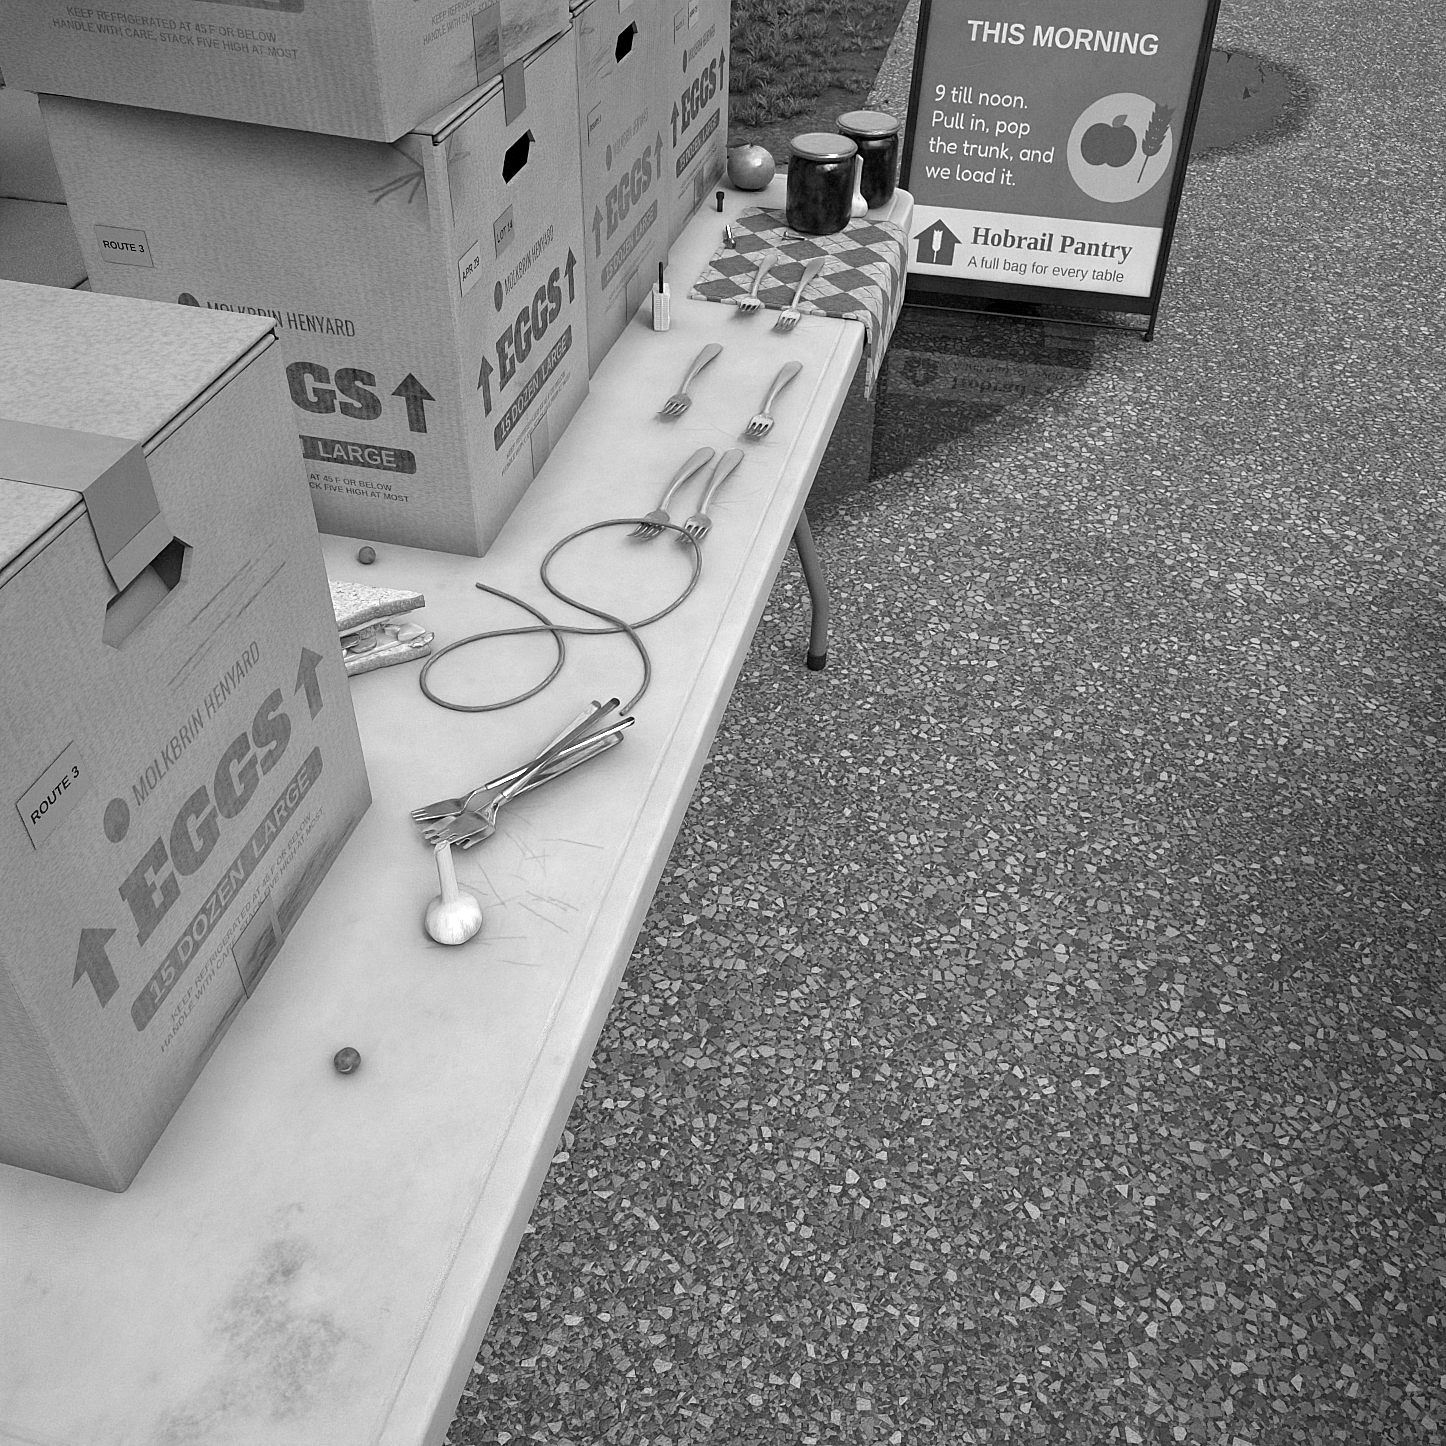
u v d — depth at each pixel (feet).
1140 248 10.510
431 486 4.001
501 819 3.314
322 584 2.896
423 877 3.169
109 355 2.414
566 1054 2.818
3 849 2.058
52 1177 2.583
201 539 2.426
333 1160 2.624
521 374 4.191
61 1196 2.555
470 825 3.220
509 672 3.731
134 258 3.730
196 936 2.649
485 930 3.056
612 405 4.852
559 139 4.173
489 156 3.665
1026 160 10.400
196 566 2.425
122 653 2.260
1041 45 10.070
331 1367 2.334
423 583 4.028
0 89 14.604
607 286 4.993
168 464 2.295
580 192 4.450
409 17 3.193
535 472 4.470
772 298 5.509
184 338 2.468
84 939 2.297
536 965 2.986
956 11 10.076
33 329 2.480
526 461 4.372
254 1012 2.875
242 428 2.492
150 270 3.745
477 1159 2.633
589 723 3.426
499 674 3.724
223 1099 2.718
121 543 2.201
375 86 3.161
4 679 1.995
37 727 2.084
